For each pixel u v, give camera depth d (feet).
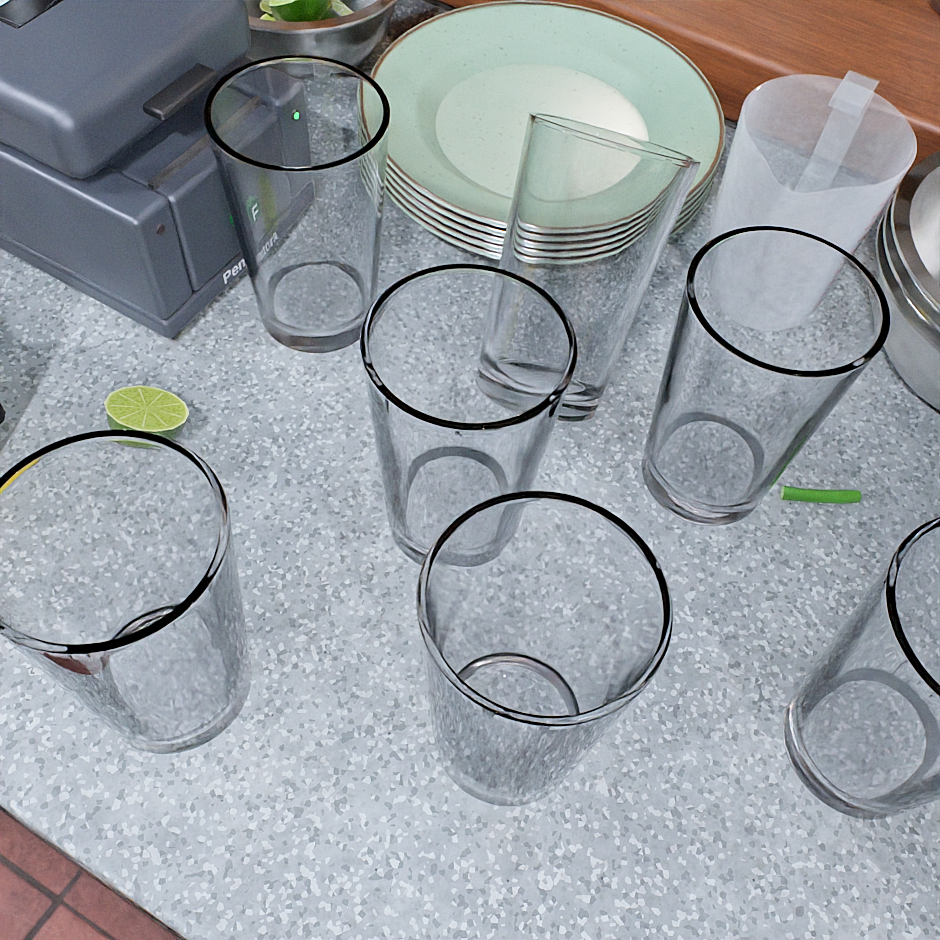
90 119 1.498
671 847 1.375
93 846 1.327
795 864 1.374
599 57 2.182
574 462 1.726
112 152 1.569
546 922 1.312
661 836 1.383
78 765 1.384
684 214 1.932
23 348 1.785
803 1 2.264
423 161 1.934
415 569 1.589
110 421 1.603
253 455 1.690
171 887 1.305
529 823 1.381
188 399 1.746
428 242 2.004
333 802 1.379
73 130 1.484
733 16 2.212
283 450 1.700
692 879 1.354
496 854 1.355
